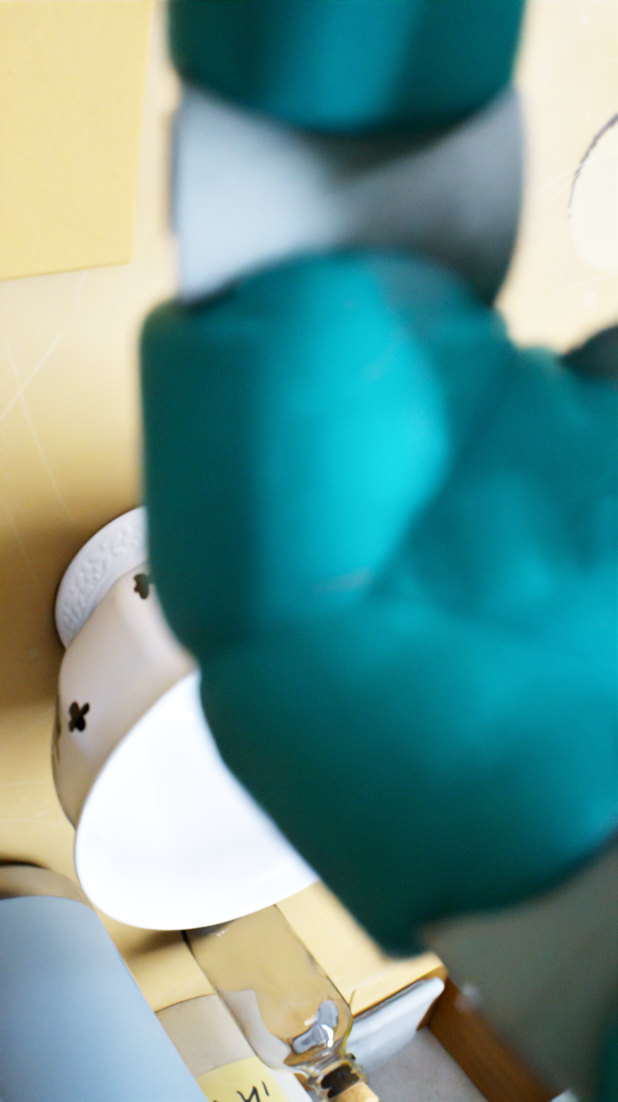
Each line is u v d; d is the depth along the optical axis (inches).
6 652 9.22
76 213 6.36
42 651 9.48
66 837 11.44
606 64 9.02
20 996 9.19
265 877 9.25
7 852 10.98
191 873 8.94
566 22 8.43
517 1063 70.31
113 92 5.97
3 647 9.16
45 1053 8.71
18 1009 9.06
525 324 10.68
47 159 6.00
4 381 7.56
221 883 9.02
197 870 9.01
